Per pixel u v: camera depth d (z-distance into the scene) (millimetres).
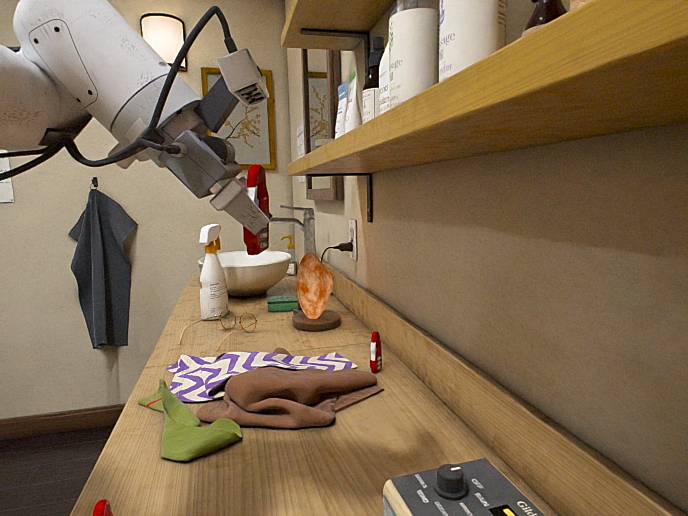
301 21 944
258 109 2366
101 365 2358
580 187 434
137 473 557
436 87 309
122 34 339
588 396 439
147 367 907
